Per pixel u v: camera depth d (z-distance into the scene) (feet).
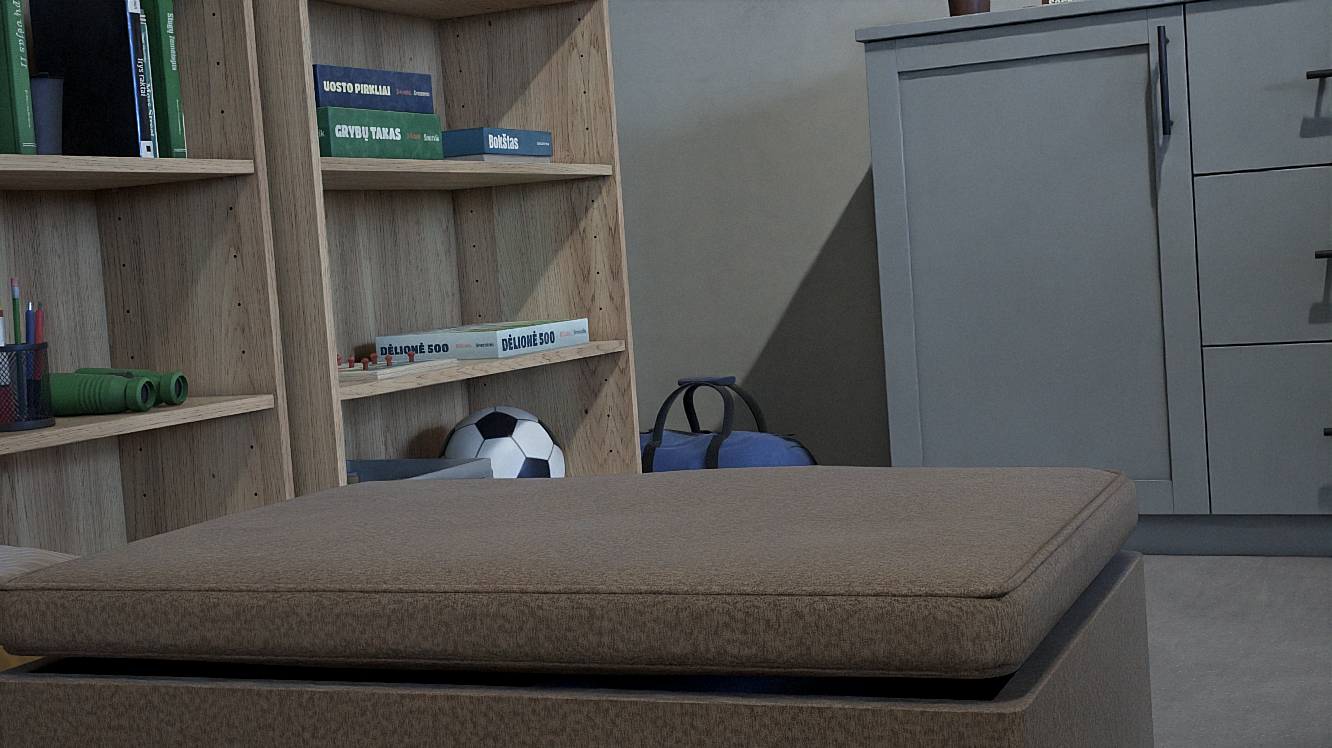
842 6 11.655
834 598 2.753
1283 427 9.233
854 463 11.895
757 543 3.078
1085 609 3.311
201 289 8.010
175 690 3.230
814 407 11.981
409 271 10.496
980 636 2.670
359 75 8.360
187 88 7.945
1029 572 2.810
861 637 2.731
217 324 7.989
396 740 3.062
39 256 7.904
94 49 7.424
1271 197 9.160
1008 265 9.793
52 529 7.913
